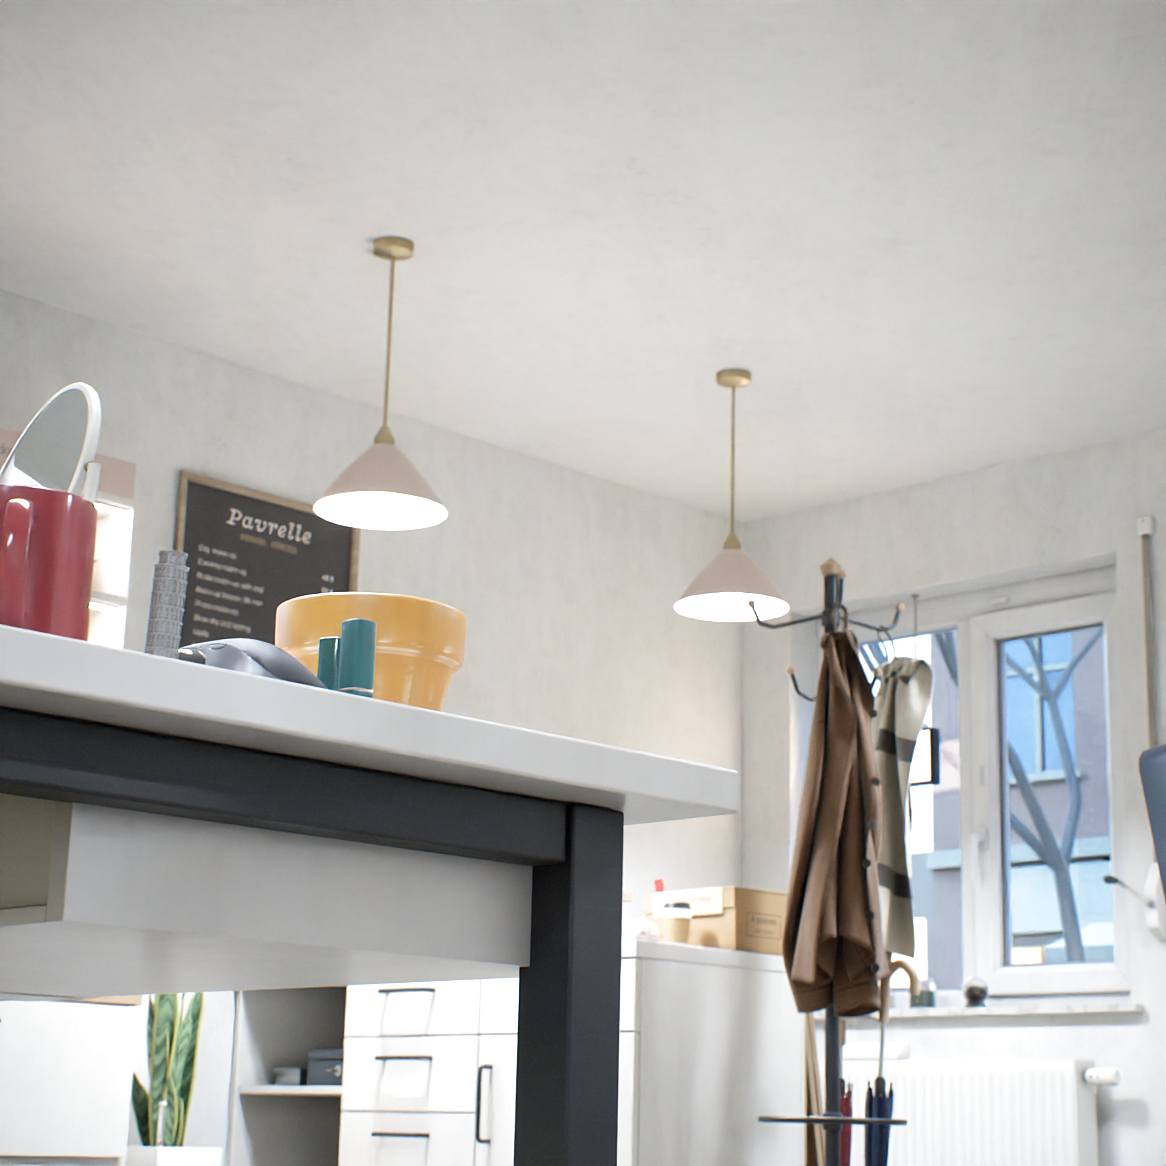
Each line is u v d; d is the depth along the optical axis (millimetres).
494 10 4094
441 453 6504
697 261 5240
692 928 5089
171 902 1293
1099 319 5543
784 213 4957
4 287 5512
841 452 6661
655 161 4710
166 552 1294
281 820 1318
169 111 4534
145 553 5706
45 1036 4826
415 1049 5143
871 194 4847
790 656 7193
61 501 1253
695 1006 4821
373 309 5598
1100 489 6480
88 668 1174
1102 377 5958
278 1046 5729
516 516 6684
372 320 5674
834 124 4518
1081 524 6504
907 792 4822
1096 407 6200
